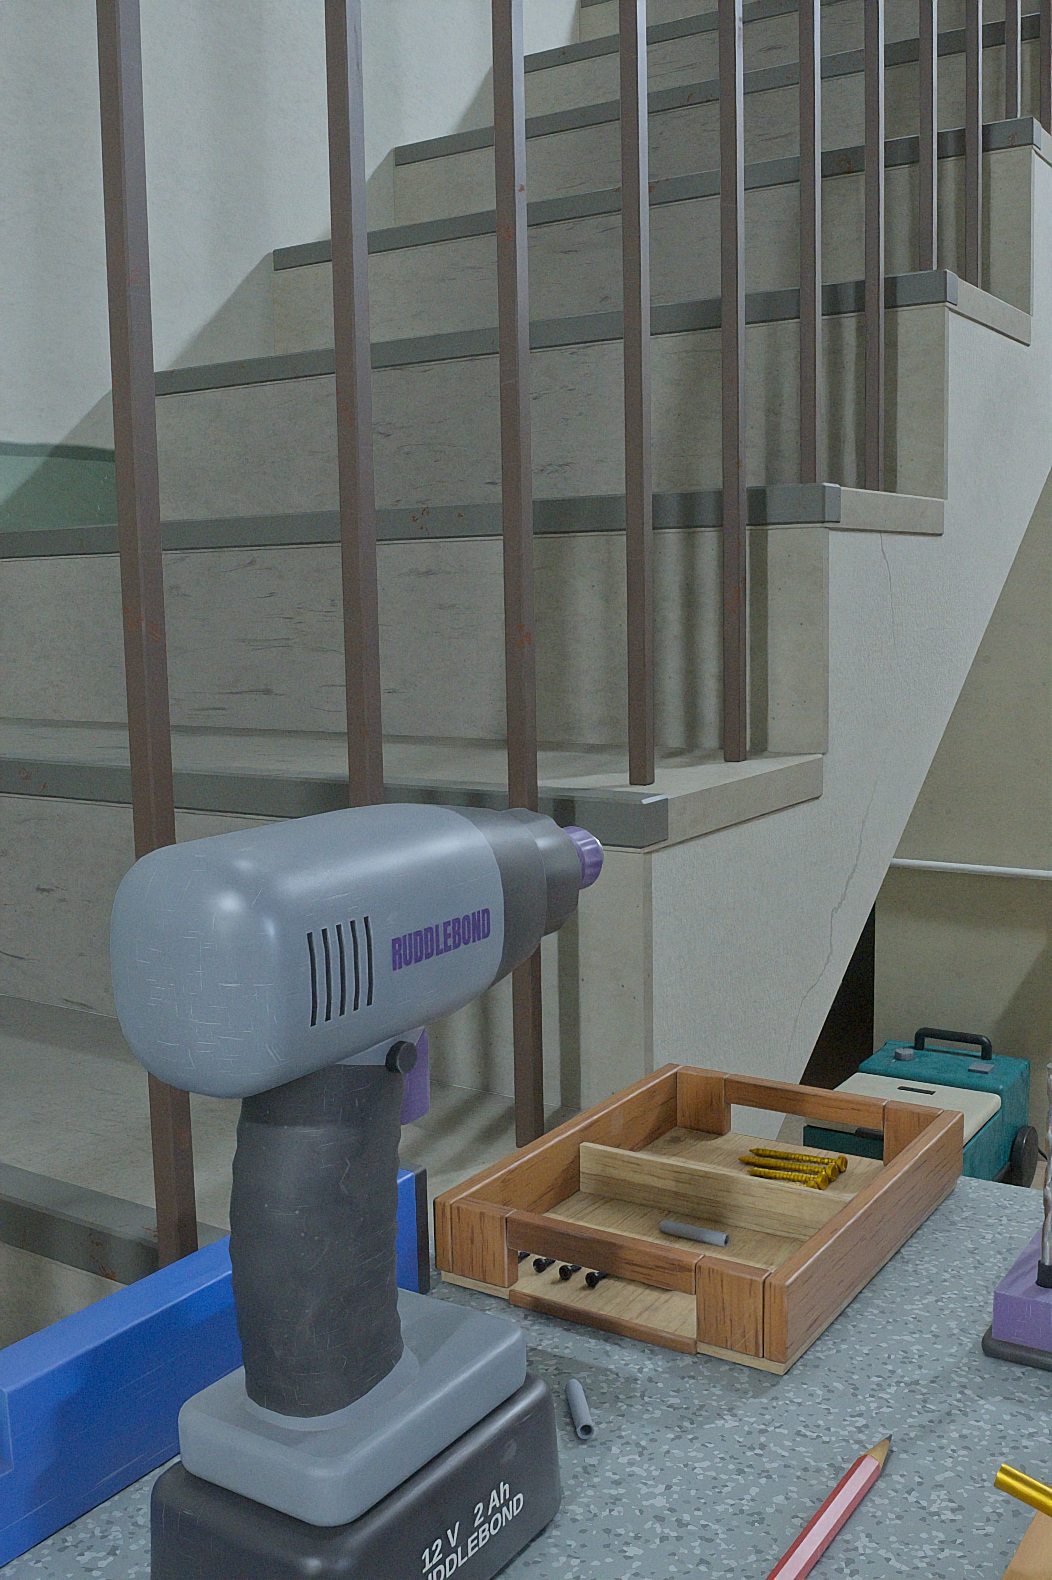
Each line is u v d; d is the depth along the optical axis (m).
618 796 0.855
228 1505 0.384
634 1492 0.460
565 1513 0.450
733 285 0.975
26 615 1.491
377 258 1.844
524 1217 0.579
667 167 1.901
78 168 1.669
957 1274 0.601
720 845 0.929
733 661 1.007
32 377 1.635
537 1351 0.549
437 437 1.513
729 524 0.997
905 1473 0.466
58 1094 0.931
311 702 1.303
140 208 0.556
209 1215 0.746
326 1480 0.369
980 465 1.330
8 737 1.305
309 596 1.290
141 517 0.565
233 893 0.343
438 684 1.228
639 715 0.903
